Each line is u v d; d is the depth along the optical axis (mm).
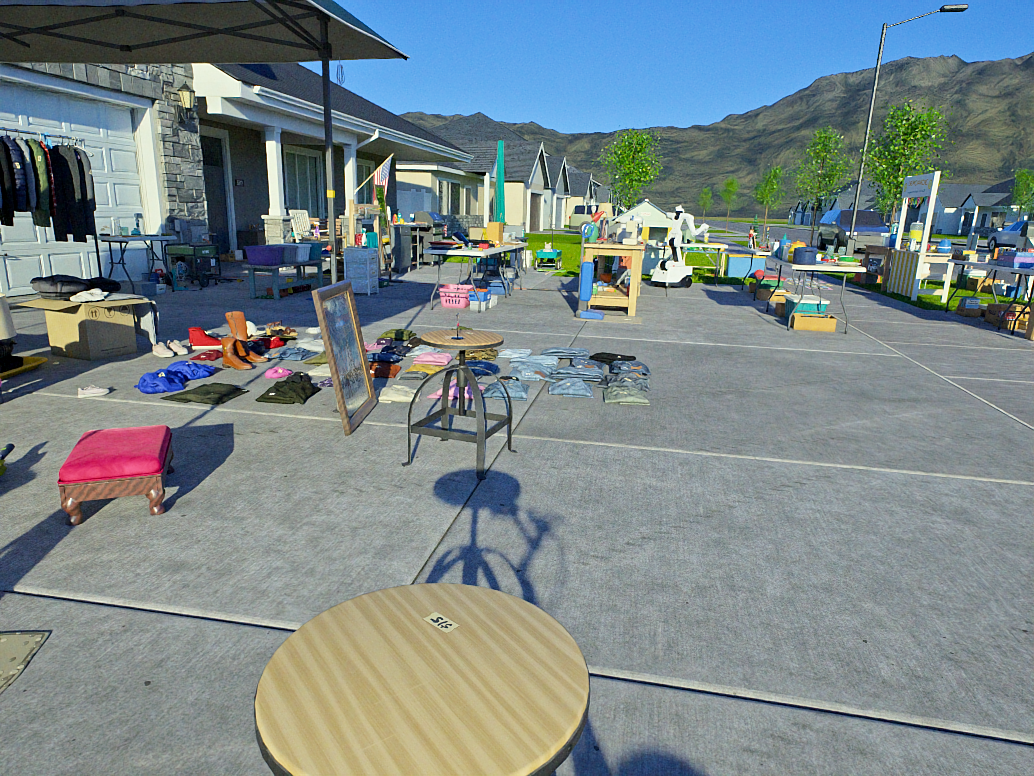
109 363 5232
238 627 2052
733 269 14534
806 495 3170
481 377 5161
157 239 8843
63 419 3898
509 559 2496
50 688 1784
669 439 3893
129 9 3898
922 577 2477
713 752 1636
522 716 770
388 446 3628
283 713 764
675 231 11918
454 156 21691
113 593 2211
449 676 831
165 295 8975
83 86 8816
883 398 4959
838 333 7748
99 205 9521
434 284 11412
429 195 27933
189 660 1901
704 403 4669
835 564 2545
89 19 3912
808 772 1590
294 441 3658
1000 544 2757
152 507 2751
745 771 1585
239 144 14861
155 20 3827
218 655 1925
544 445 3723
